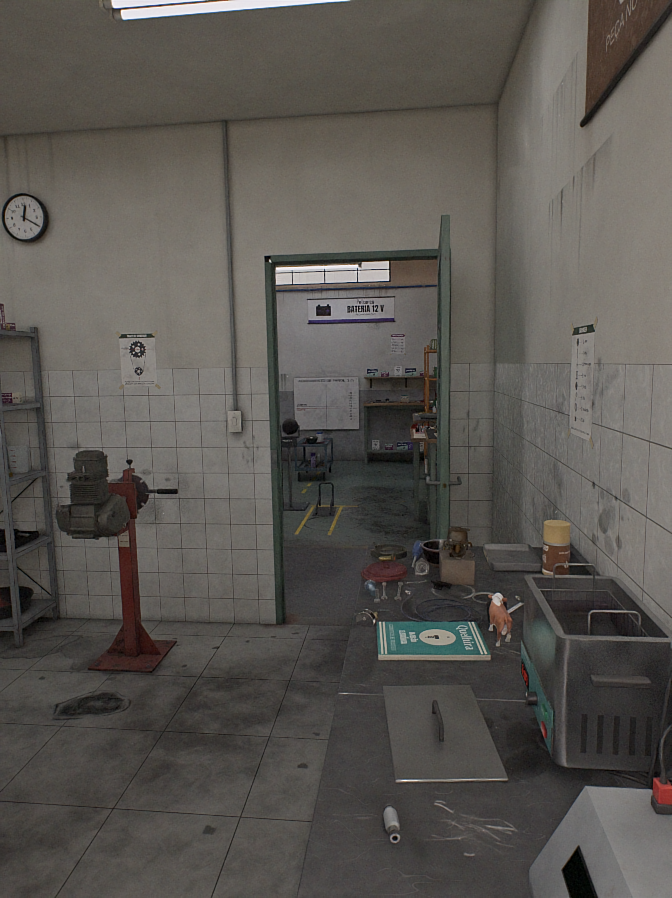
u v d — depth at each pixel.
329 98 3.007
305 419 9.517
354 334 9.289
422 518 5.970
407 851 0.774
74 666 3.137
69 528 2.737
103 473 2.768
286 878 1.819
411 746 0.977
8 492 3.263
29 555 3.721
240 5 2.094
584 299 1.622
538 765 0.933
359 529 5.617
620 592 1.077
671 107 1.090
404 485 7.583
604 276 1.459
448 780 0.898
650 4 1.163
